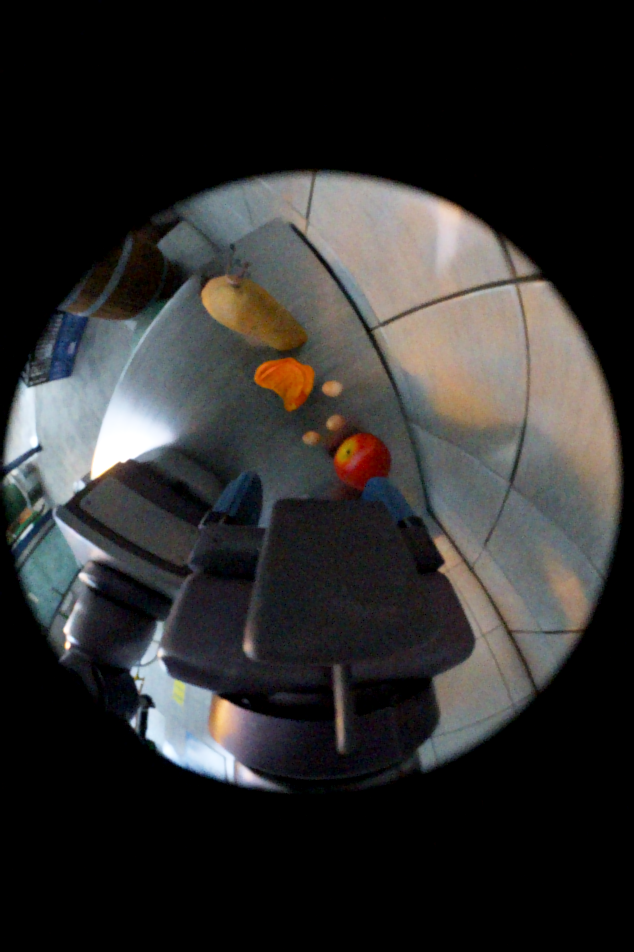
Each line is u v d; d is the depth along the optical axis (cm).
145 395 15.6
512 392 5.9
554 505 5.1
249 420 20.7
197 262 30.4
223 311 9.4
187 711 22.4
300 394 19.2
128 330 49.2
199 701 25.8
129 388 14.3
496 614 15.7
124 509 11.5
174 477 18.8
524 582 9.3
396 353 15.4
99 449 17.4
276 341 13.3
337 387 17.9
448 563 27.7
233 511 7.5
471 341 6.5
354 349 16.9
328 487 28.8
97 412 70.3
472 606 19.3
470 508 18.3
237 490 8.7
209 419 19.7
